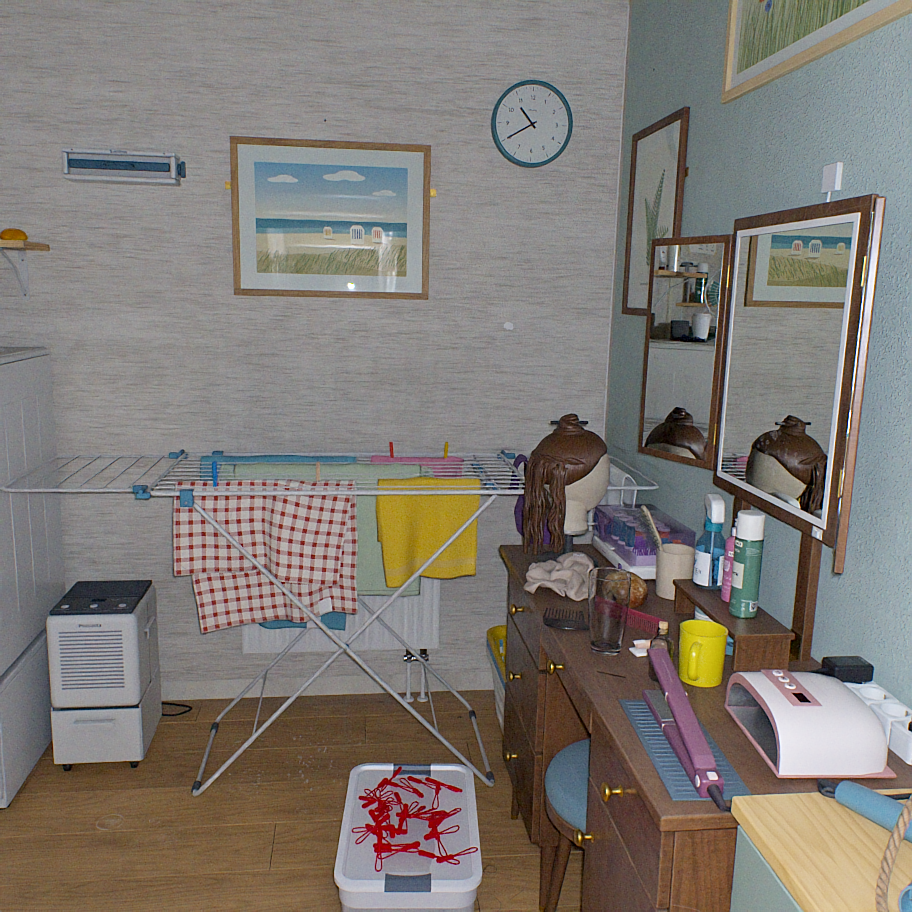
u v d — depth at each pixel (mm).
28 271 2672
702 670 1452
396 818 1955
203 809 2369
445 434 2925
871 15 1438
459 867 1786
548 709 1908
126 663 2471
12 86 2570
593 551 2221
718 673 1460
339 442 2887
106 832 2262
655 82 2495
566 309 2892
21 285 2650
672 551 1934
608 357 2927
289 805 2395
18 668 2402
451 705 2993
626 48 2742
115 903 2006
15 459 2393
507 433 2950
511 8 2693
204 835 2258
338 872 1752
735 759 1236
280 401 2838
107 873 2106
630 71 2716
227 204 2703
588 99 2772
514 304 2869
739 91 1919
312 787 2484
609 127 2796
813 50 1616
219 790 2459
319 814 2357
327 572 2358
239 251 2717
